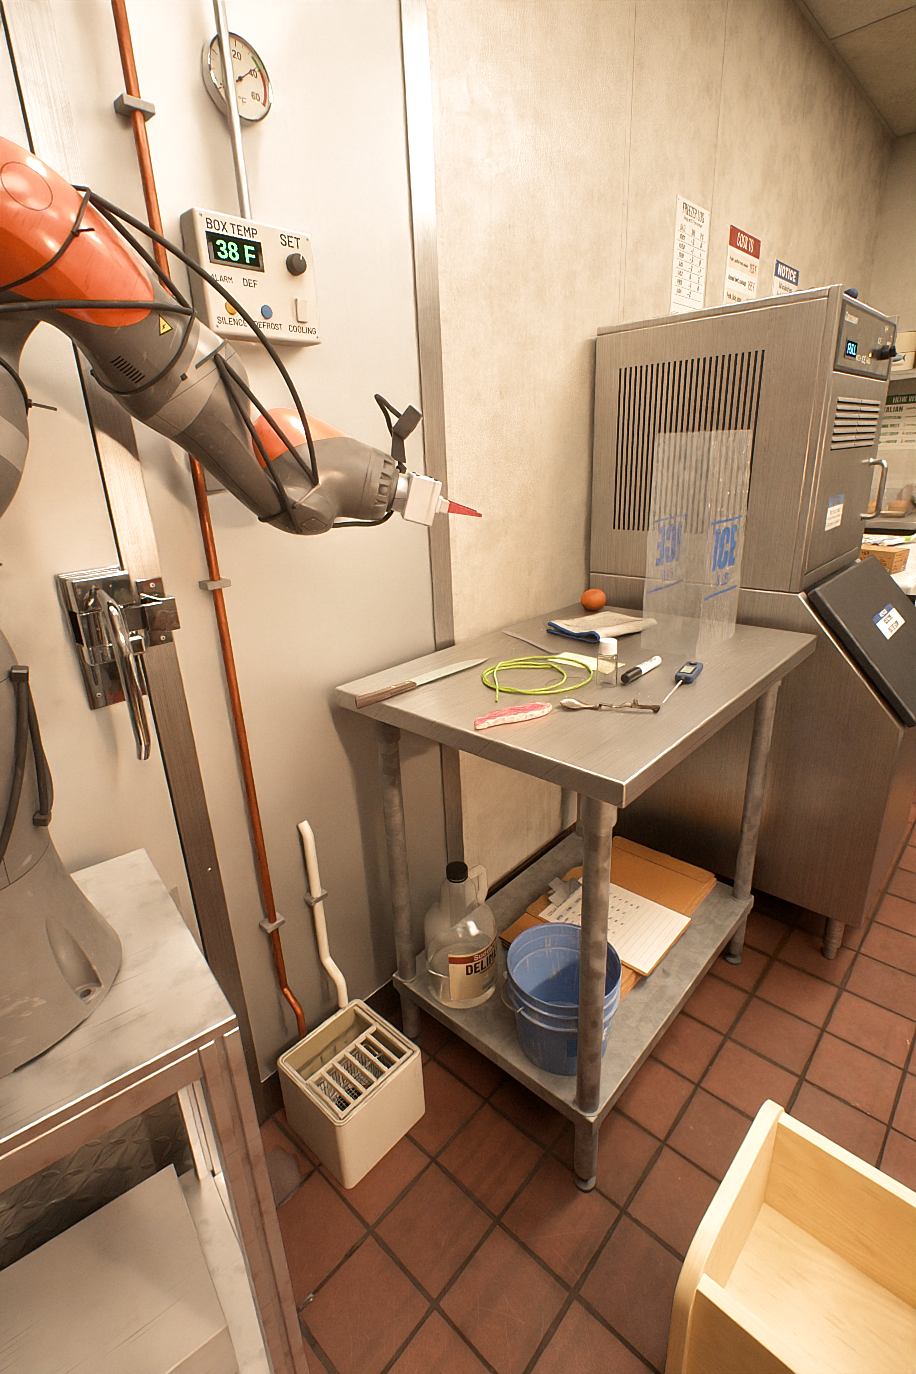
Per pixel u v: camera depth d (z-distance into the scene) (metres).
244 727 1.086
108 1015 0.644
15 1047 0.589
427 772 1.494
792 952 1.702
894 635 1.553
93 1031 0.627
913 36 2.285
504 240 1.338
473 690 1.154
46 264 0.574
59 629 0.872
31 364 0.792
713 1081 1.370
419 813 1.502
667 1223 1.124
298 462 0.825
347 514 0.920
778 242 2.354
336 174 1.036
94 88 0.783
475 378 1.356
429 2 1.096
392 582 1.298
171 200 0.869
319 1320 1.018
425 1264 1.082
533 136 1.340
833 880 1.572
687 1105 1.322
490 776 1.683
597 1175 1.203
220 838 1.122
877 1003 1.539
